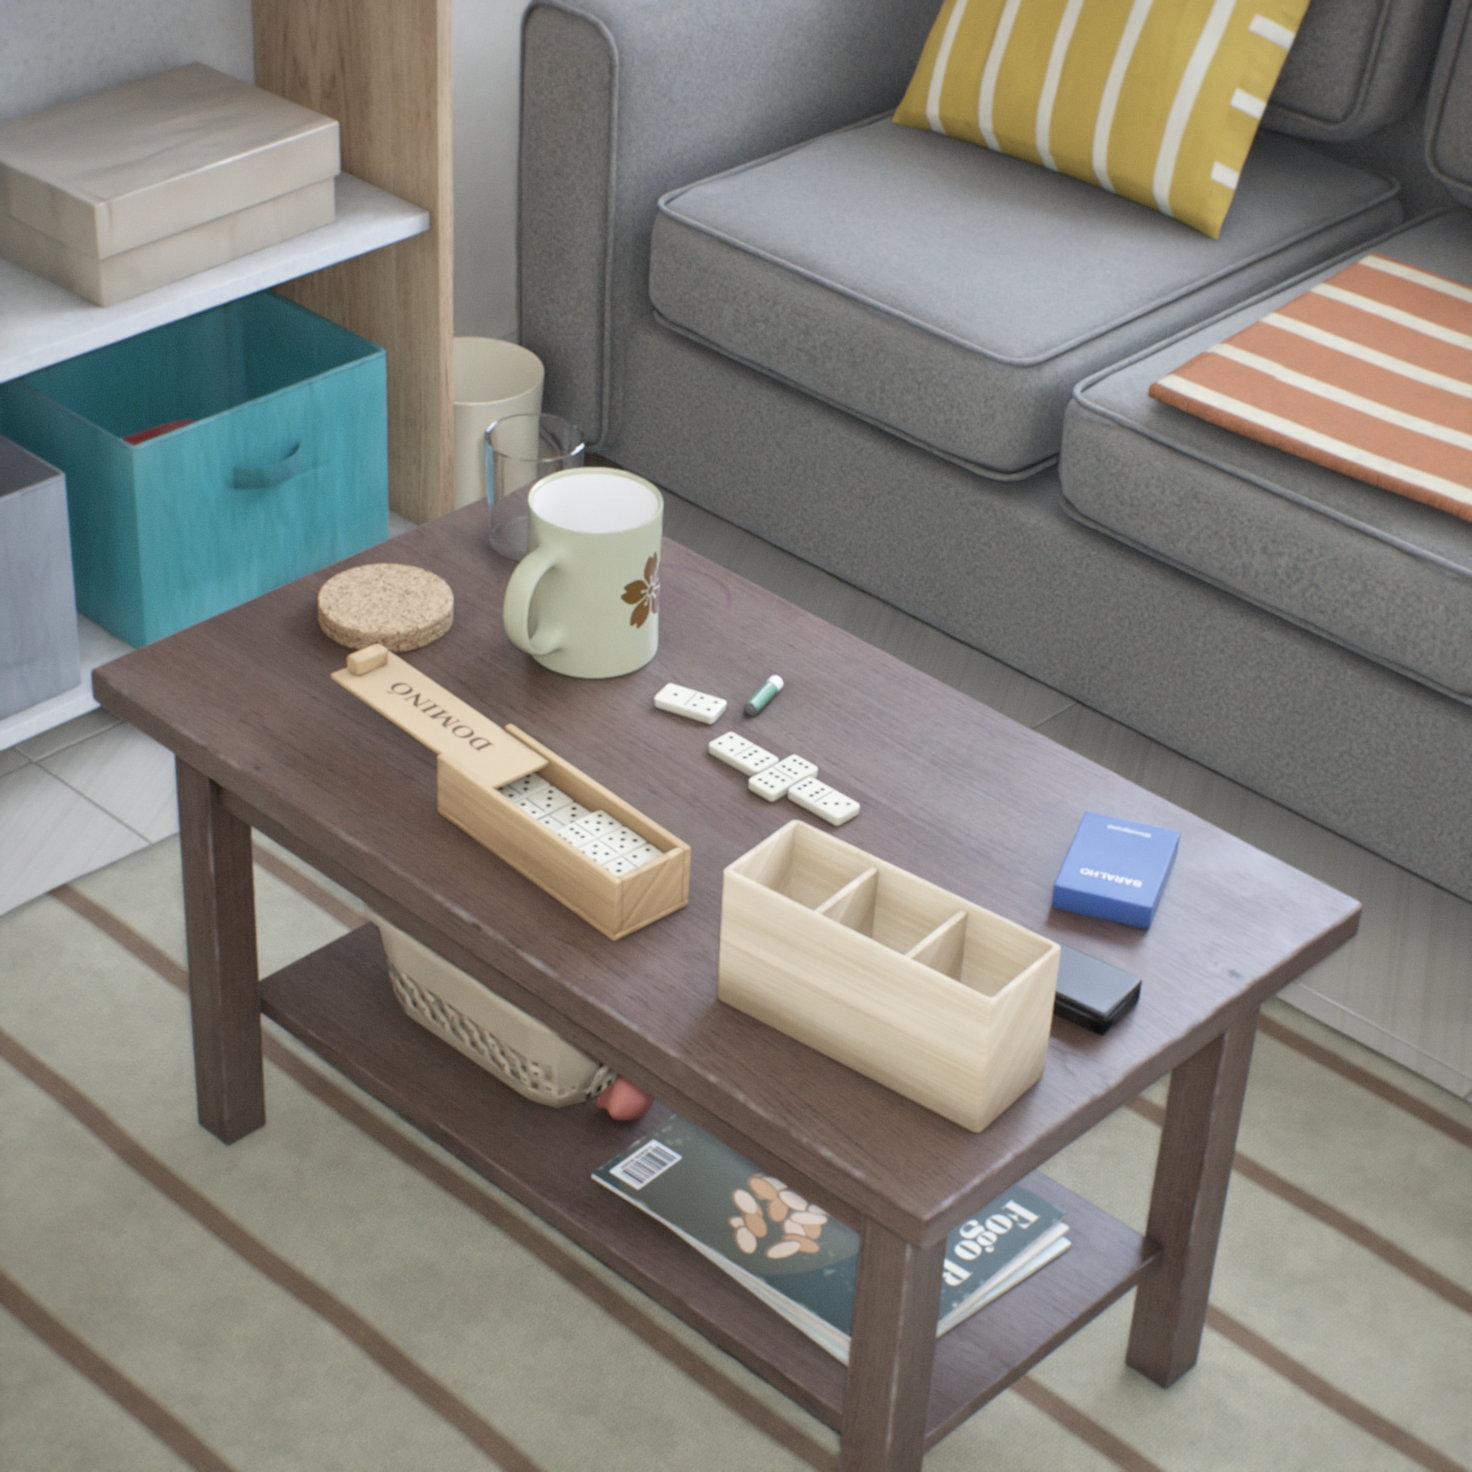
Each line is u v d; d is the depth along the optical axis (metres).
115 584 2.839
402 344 2.982
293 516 2.915
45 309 2.663
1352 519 2.534
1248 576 2.608
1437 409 2.643
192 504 2.811
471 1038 2.311
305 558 2.951
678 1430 2.196
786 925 1.852
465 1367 2.238
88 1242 2.329
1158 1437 2.212
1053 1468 2.182
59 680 2.779
